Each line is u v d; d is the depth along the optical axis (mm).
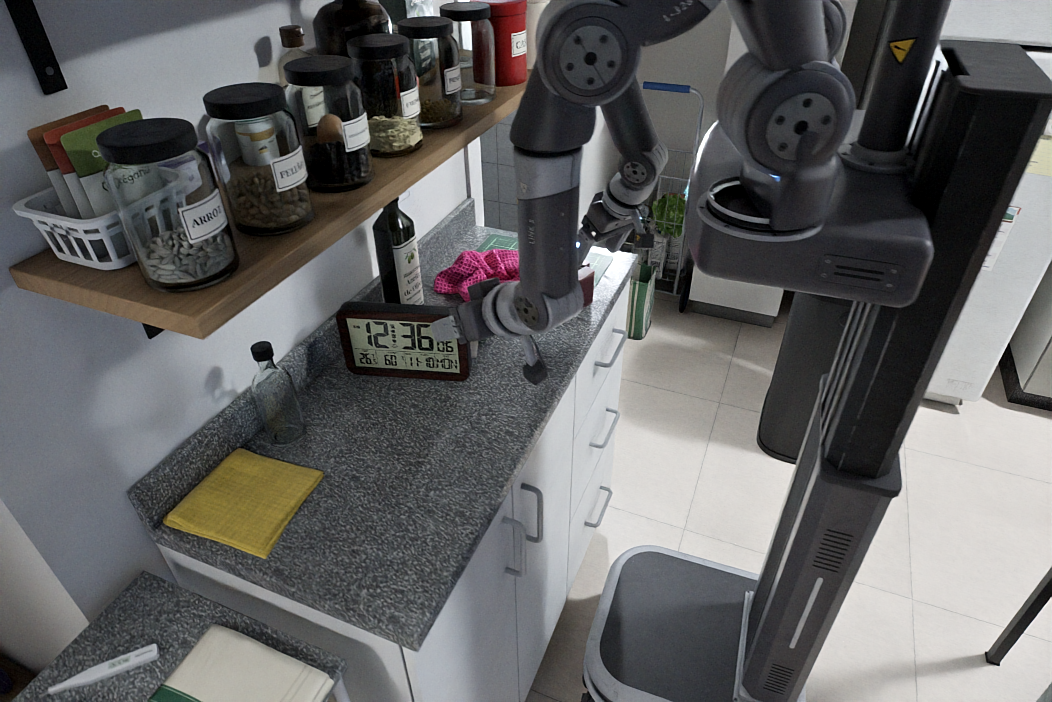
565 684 1628
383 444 1027
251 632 826
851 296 697
